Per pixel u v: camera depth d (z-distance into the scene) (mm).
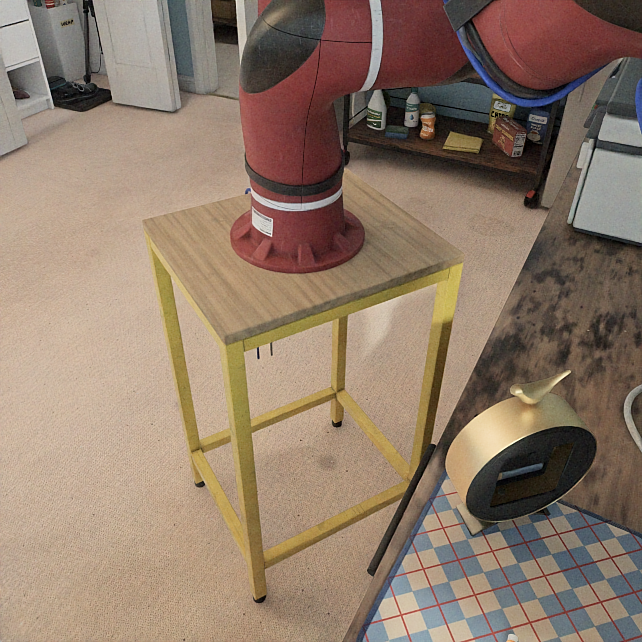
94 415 1606
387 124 2805
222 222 1010
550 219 927
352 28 668
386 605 463
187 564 1286
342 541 1330
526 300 768
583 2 339
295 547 1174
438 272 937
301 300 847
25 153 2862
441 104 2915
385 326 1900
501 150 2593
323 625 1191
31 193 2556
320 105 762
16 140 2847
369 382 1710
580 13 351
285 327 835
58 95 3293
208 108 3330
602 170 824
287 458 1503
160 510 1386
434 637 445
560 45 383
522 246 2268
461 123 2823
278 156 818
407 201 2530
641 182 810
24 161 2795
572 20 359
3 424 1579
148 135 3037
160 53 3062
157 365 1755
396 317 1935
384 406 1640
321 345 1829
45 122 3158
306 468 1480
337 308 867
